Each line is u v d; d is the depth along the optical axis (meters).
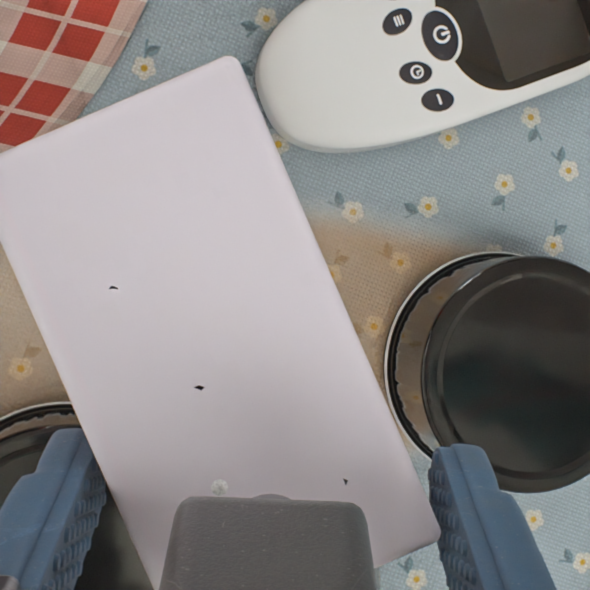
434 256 0.342
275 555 0.115
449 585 0.181
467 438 0.301
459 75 0.320
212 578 0.110
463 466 0.193
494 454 0.303
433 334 0.297
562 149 0.352
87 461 0.187
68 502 0.173
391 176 0.338
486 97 0.322
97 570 0.277
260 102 0.328
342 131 0.312
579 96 0.353
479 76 0.321
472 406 0.301
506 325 0.303
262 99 0.320
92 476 0.191
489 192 0.346
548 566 0.354
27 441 0.271
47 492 0.174
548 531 0.353
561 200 0.352
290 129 0.314
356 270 0.336
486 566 0.161
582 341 0.309
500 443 0.303
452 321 0.298
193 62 0.323
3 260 0.311
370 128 0.313
